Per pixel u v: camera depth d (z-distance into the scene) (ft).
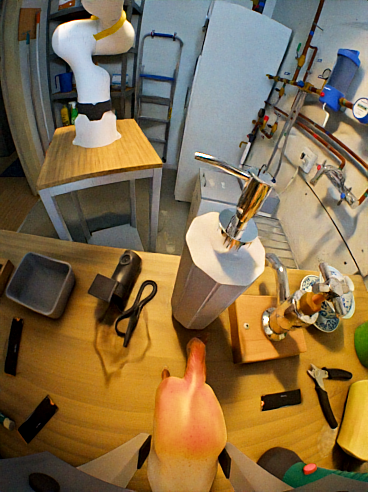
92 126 1.492
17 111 2.569
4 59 1.408
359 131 1.266
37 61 2.228
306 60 1.884
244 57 2.634
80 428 0.410
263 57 2.575
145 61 3.944
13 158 5.658
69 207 4.663
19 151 3.355
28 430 0.310
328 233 1.834
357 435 0.343
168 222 5.138
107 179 1.505
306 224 2.250
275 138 3.098
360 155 1.309
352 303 0.765
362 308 1.043
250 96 3.290
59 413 0.415
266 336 0.696
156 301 0.804
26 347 0.512
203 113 3.665
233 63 2.760
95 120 1.459
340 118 1.509
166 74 4.312
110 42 0.972
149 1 2.466
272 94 3.128
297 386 0.659
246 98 3.335
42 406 0.401
